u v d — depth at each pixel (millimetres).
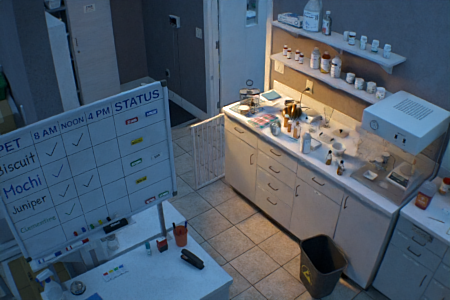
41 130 1473
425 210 2323
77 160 1638
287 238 3417
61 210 1691
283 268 3137
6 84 2174
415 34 2405
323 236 2931
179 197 3906
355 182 2593
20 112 2112
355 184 2576
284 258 3225
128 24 5457
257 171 3432
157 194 2018
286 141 3029
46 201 1622
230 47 4568
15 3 1243
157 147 1884
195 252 2123
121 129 1713
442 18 2194
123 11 5315
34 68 1402
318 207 2930
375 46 2539
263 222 3594
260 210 3732
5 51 1883
